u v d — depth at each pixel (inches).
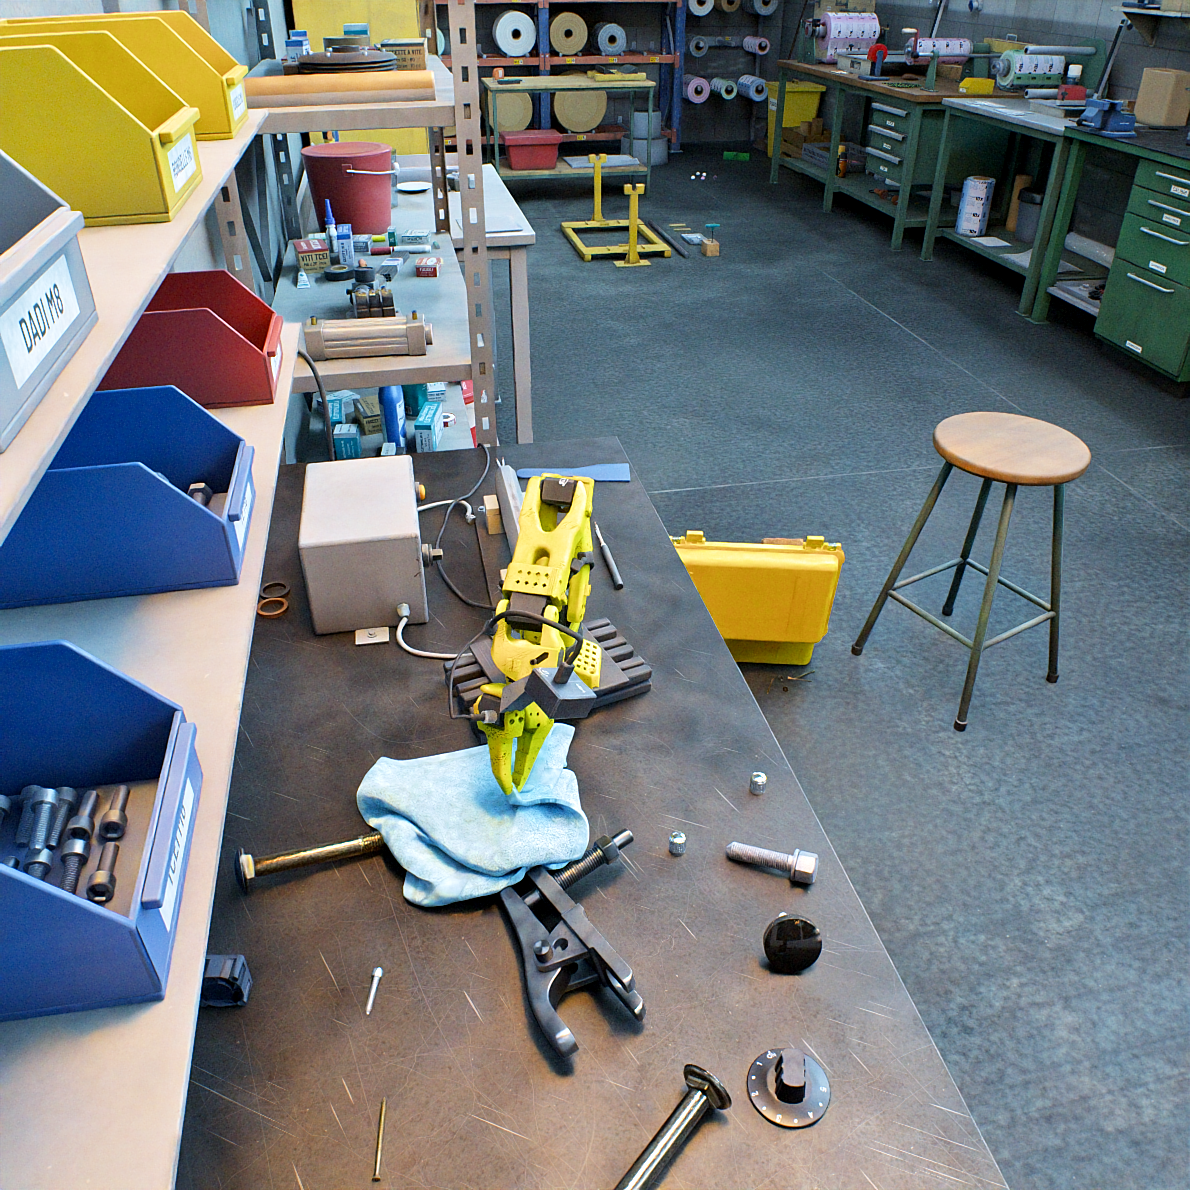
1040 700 90.91
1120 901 71.31
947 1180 25.57
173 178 17.50
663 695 42.80
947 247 232.75
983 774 82.72
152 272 14.36
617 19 336.71
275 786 38.08
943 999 64.72
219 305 30.10
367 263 84.72
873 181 265.20
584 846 33.03
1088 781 81.89
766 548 83.74
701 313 188.02
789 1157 26.17
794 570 83.39
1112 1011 63.70
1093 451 136.75
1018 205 214.43
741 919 32.85
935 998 64.80
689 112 358.70
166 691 17.19
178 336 26.53
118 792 14.59
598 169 241.78
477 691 41.16
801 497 124.74
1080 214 207.22
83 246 15.77
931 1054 28.66
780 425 143.61
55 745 14.41
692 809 37.11
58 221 10.87
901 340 175.57
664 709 42.01
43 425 9.65
